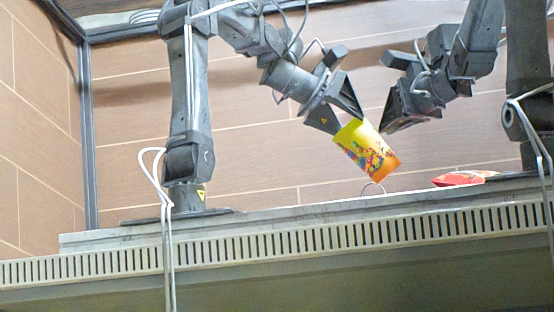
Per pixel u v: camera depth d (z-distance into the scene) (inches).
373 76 113.49
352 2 115.92
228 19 84.42
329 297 91.09
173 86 80.43
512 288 90.96
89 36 124.59
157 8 147.12
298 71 89.76
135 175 120.12
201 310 94.85
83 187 120.58
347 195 111.82
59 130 115.47
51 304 88.71
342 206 70.52
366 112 112.95
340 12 116.14
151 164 119.76
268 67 89.67
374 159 88.17
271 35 88.33
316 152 113.86
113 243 75.29
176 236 73.88
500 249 66.54
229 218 72.90
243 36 86.50
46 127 111.83
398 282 85.57
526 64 70.48
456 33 78.89
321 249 68.79
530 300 97.96
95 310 92.51
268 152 115.61
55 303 88.32
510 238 66.47
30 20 111.33
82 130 122.11
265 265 71.34
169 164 78.16
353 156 89.16
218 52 119.88
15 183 102.05
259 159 115.78
